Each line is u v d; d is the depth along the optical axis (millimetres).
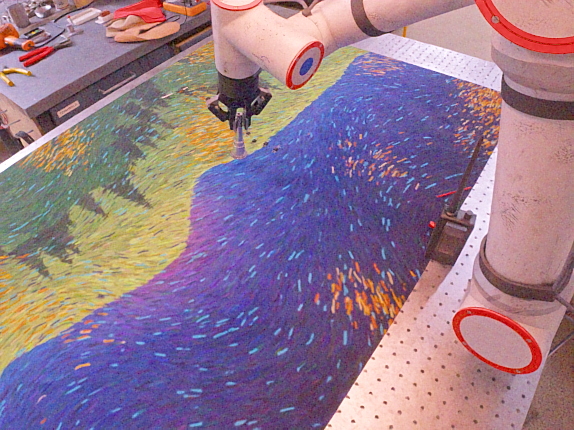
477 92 1108
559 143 302
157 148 1016
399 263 745
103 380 625
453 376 600
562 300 401
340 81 1178
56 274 770
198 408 591
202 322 687
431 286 709
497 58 301
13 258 803
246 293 721
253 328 675
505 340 463
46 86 1271
